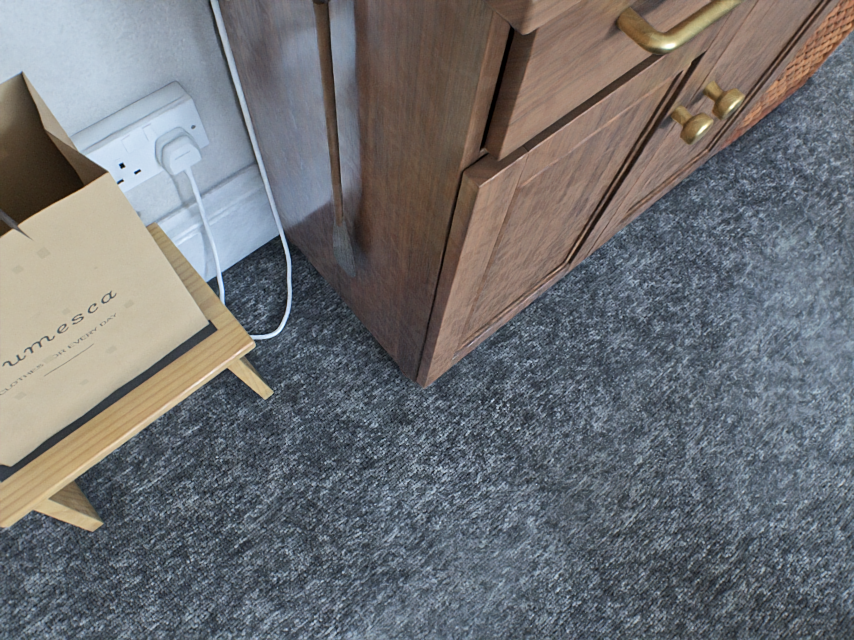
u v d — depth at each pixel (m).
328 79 0.498
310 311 1.072
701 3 0.492
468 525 0.967
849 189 1.270
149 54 0.685
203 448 0.974
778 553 0.993
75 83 0.652
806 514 1.019
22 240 0.485
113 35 0.640
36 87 0.626
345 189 0.685
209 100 0.796
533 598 0.937
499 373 1.061
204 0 0.681
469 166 0.467
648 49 0.401
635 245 1.177
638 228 1.191
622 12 0.402
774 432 1.066
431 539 0.955
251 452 0.978
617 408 1.057
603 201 0.826
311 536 0.941
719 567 0.977
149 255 0.609
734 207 1.229
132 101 0.717
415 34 0.400
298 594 0.911
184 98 0.726
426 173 0.507
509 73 0.384
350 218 0.733
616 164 0.735
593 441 1.033
